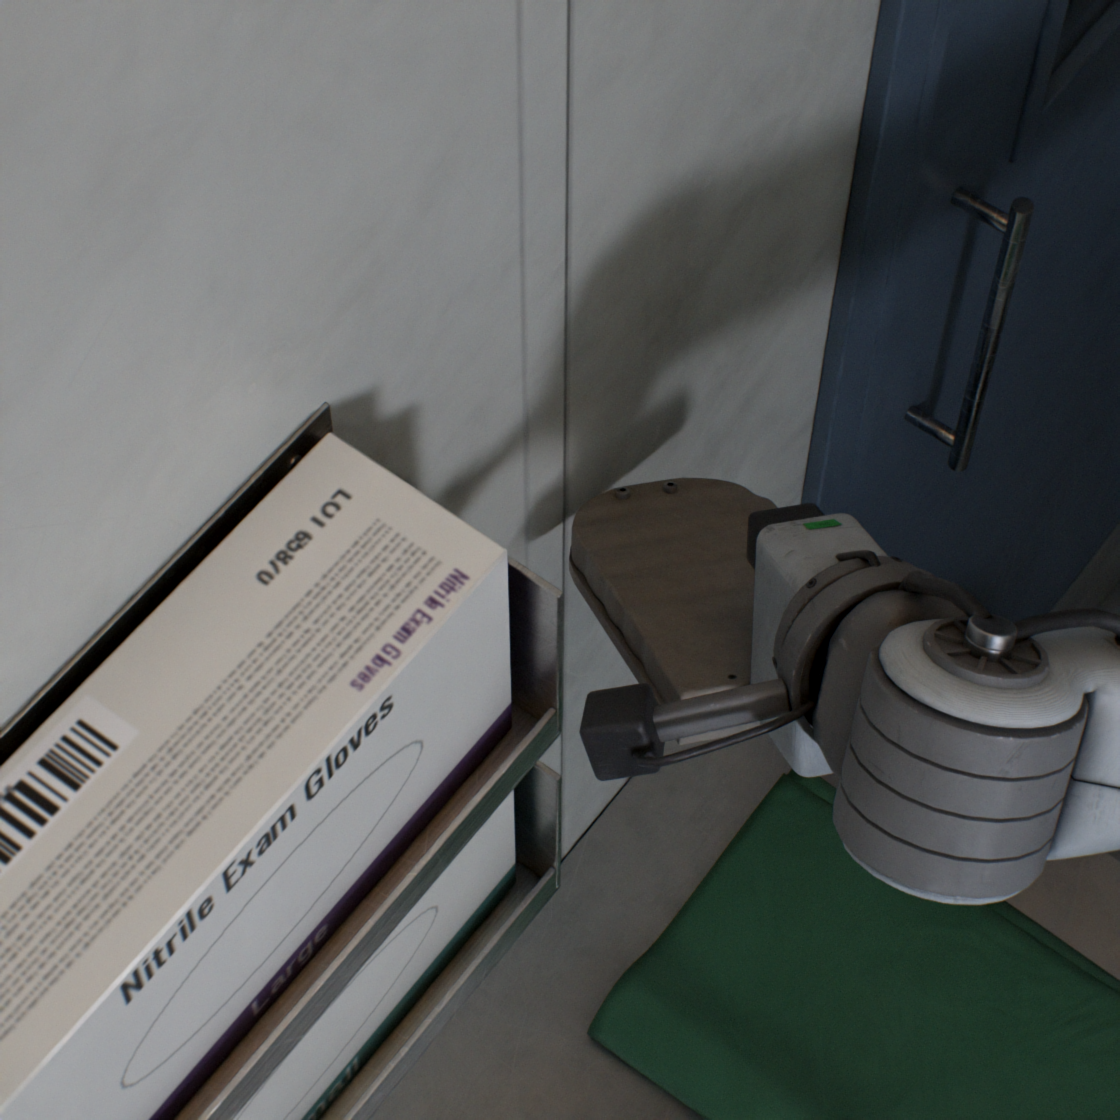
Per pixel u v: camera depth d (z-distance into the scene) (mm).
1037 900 1411
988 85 1297
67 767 780
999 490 1880
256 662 799
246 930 811
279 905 823
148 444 772
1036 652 829
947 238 1390
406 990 994
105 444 750
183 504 812
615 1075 1358
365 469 837
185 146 699
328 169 772
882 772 819
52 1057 736
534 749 911
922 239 1350
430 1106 1349
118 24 643
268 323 793
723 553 1060
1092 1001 1374
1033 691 810
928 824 814
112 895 759
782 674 887
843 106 1131
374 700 795
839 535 927
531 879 1042
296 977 877
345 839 842
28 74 624
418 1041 991
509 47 829
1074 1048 1361
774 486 1372
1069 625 841
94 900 758
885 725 815
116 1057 777
